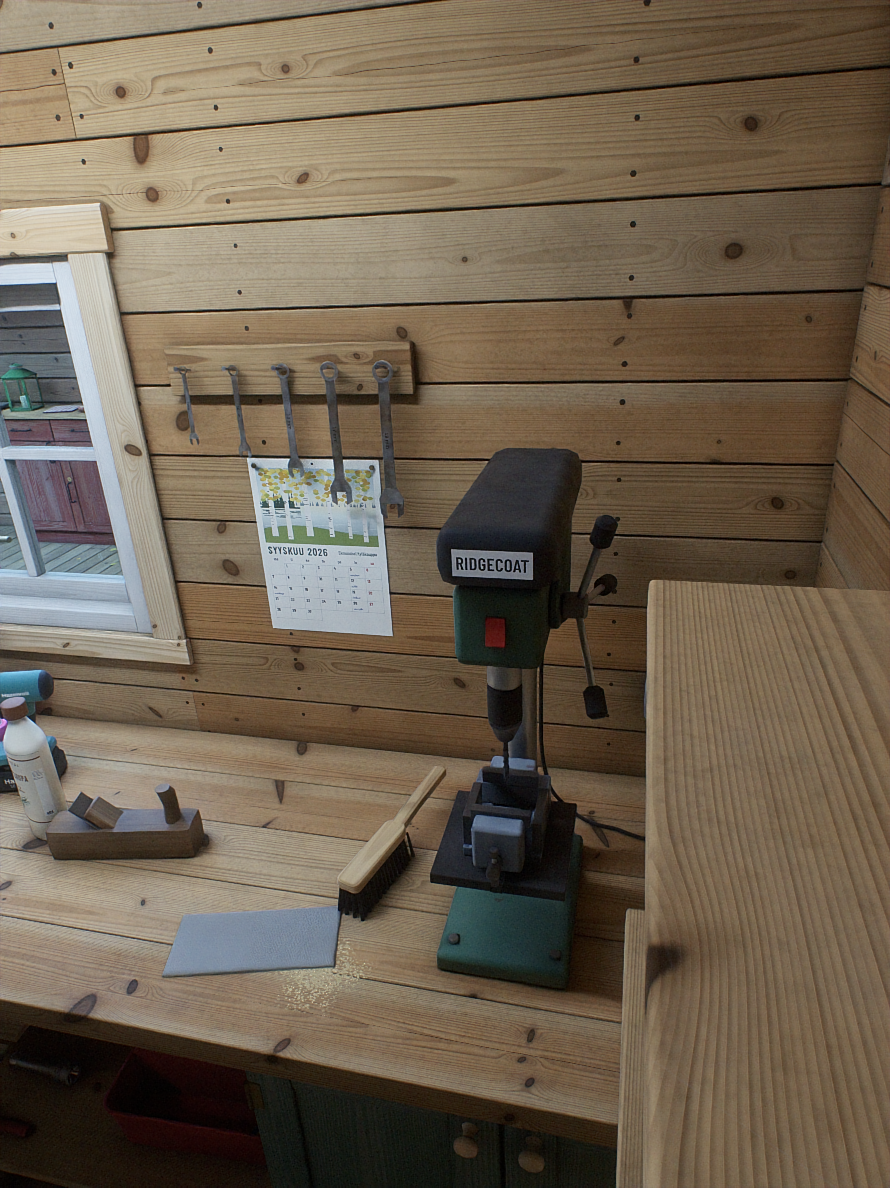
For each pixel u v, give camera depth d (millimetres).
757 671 346
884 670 342
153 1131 1520
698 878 237
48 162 1228
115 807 1317
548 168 1073
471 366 1210
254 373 1275
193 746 1597
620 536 1270
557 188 1081
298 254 1199
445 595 1389
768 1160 164
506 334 1178
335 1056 970
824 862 241
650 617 402
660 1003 199
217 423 1349
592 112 1035
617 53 1003
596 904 1172
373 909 1183
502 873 979
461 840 1036
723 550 1239
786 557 1221
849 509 1050
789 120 990
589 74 1019
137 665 1622
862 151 986
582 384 1184
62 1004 1056
